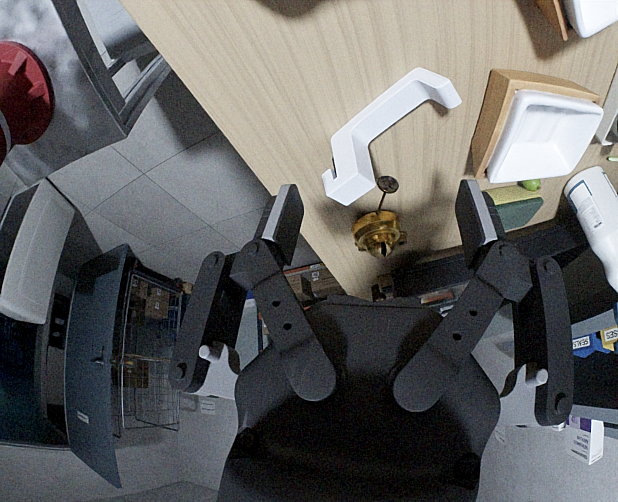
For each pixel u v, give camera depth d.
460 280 0.329
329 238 0.323
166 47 0.101
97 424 1.195
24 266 0.831
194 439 2.536
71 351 1.627
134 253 2.044
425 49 0.116
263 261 0.096
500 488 0.799
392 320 0.072
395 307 0.075
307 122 0.167
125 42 0.453
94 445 1.125
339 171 0.163
